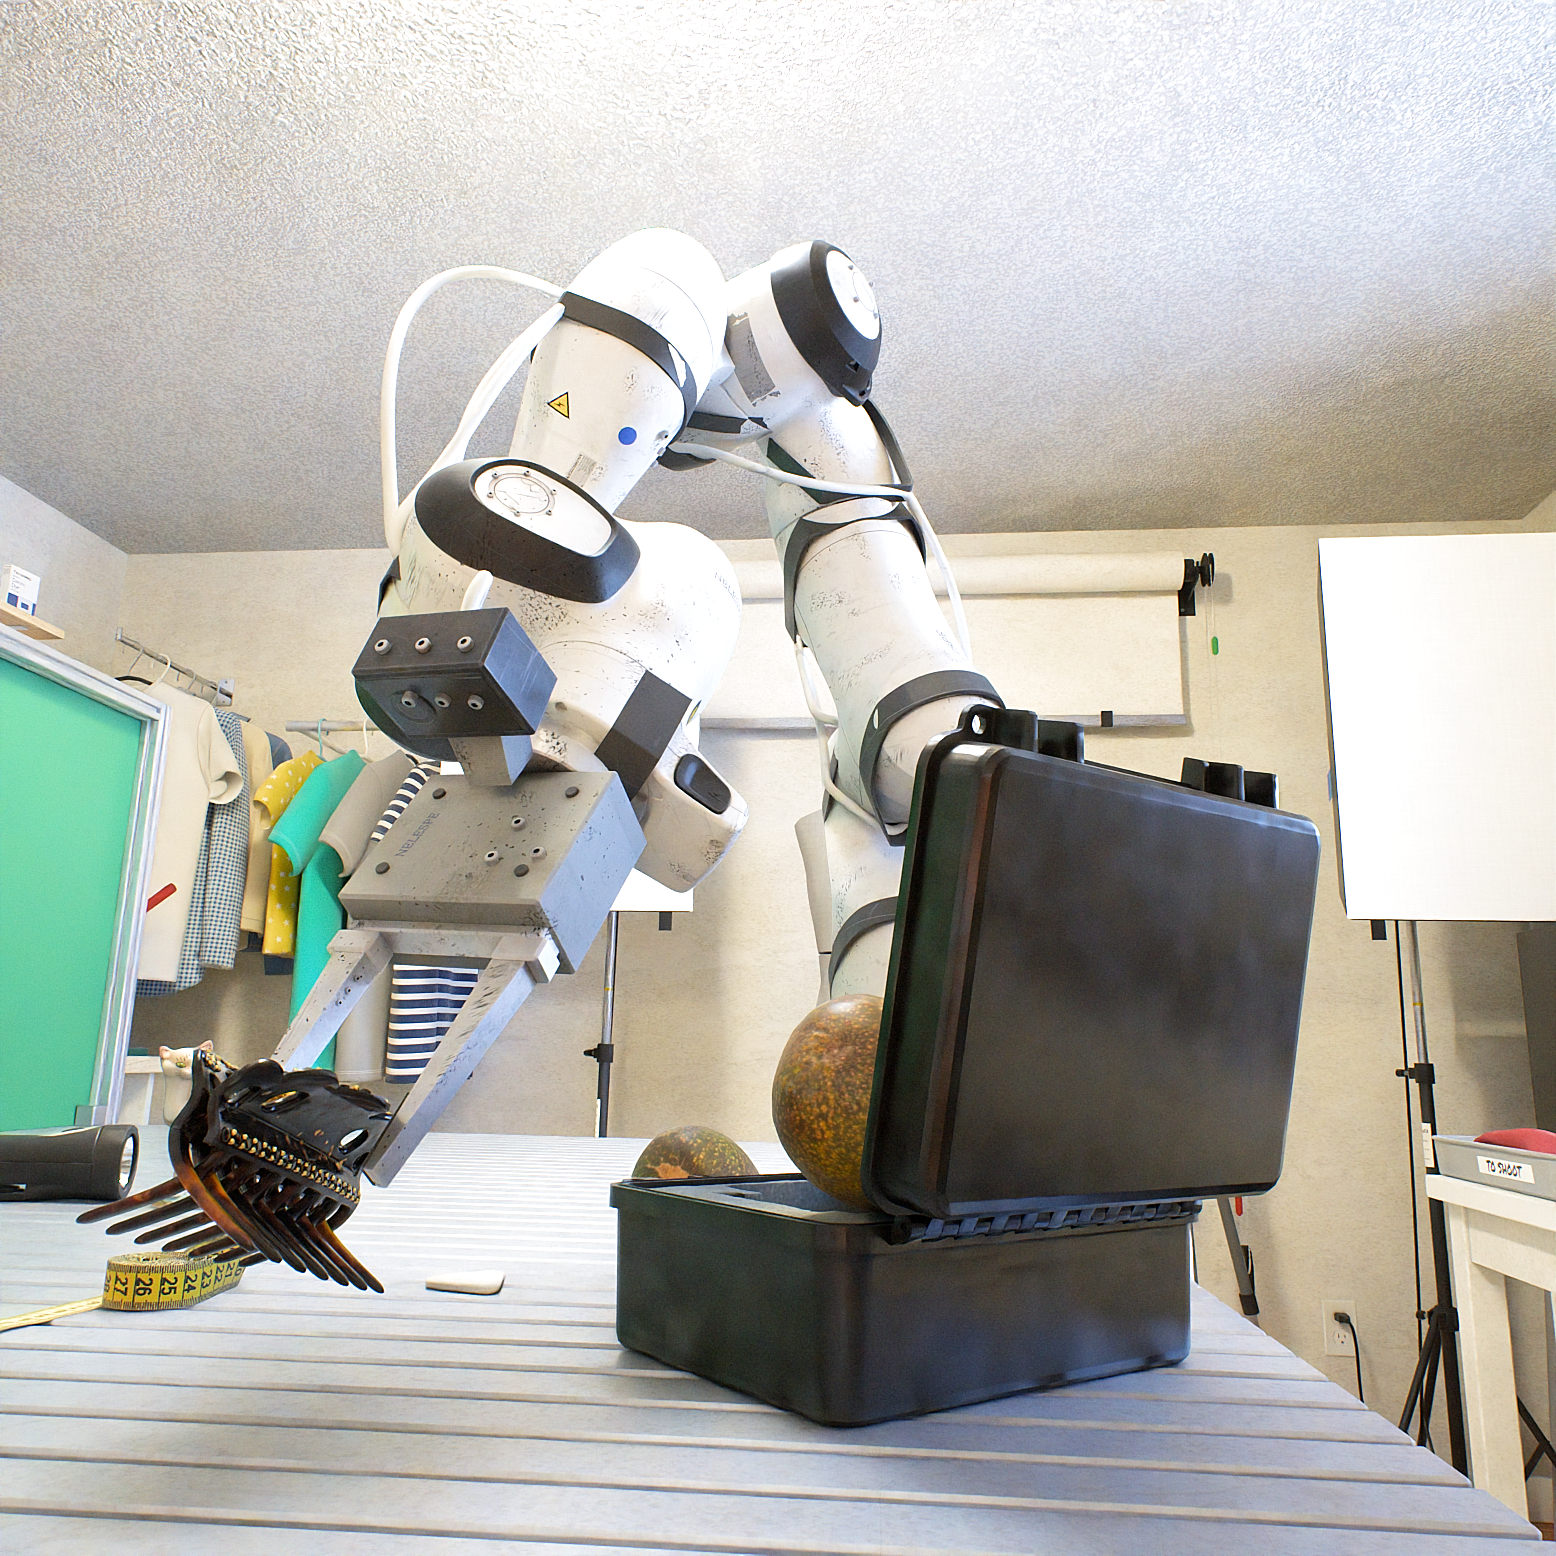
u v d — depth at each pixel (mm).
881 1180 411
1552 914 2138
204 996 3173
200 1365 483
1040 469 2845
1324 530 3100
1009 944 410
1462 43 1640
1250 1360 531
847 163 1883
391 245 2103
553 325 781
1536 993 2044
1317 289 2163
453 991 2839
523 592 613
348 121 1823
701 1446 405
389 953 533
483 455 2841
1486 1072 2790
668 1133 683
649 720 586
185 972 2849
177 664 3123
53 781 1723
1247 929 487
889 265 2124
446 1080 455
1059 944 424
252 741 3081
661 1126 2972
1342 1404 468
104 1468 366
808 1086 446
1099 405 2561
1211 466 2812
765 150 1860
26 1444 386
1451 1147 1608
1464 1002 2827
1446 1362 2360
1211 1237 2781
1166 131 1805
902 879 419
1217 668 3056
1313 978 2875
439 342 2389
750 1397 455
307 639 3357
